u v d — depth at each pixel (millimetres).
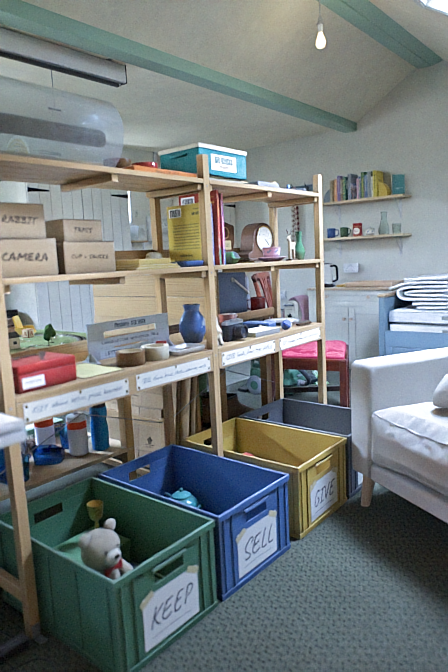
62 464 2195
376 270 4966
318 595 1640
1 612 1630
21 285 4077
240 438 2580
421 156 4565
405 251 4768
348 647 1414
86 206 4250
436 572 1724
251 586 1703
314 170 5228
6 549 1631
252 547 1737
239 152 2206
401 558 1815
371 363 2075
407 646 1406
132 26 2758
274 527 1831
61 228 1630
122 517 1850
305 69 3795
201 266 1977
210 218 2001
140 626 1367
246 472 1996
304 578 1731
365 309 4601
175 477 2260
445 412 1910
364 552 1864
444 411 1923
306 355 3170
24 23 2409
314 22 3391
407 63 4373
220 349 2086
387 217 4829
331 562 1814
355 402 2151
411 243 4724
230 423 2551
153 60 2957
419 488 1864
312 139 5195
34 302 3992
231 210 5843
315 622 1519
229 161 2163
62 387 1542
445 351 2230
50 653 1446
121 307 2971
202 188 1971
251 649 1426
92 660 1398
